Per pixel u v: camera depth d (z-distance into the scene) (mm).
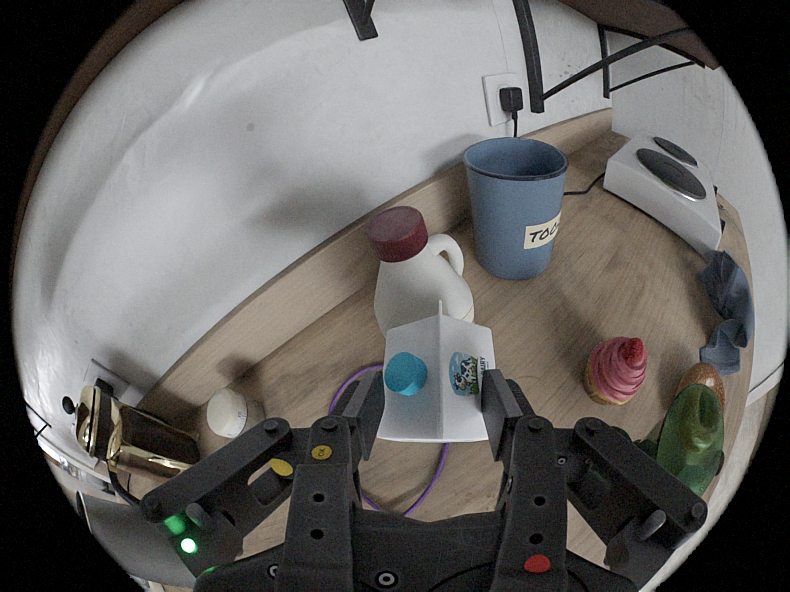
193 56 81
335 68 167
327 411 243
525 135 342
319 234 278
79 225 76
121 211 116
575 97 349
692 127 190
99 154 65
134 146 95
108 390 148
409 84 214
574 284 248
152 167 122
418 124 254
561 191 187
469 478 166
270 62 132
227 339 261
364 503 170
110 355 157
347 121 212
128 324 169
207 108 127
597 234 278
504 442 65
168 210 156
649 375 150
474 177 208
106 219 105
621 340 145
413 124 251
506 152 246
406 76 205
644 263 222
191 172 153
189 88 102
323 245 277
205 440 245
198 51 81
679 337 149
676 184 179
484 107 278
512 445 55
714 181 205
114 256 128
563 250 282
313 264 277
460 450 185
